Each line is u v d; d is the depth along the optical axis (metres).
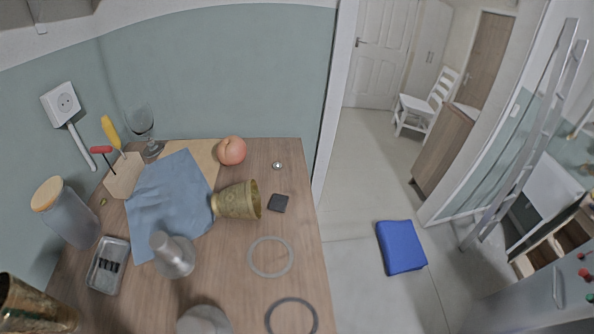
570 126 0.611
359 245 1.216
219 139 0.580
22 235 0.134
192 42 0.416
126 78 0.436
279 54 0.471
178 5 0.341
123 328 0.170
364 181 1.688
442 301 0.844
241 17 0.394
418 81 2.613
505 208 0.937
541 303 0.251
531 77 0.472
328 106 0.573
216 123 0.592
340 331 0.790
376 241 1.238
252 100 0.554
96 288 0.199
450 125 1.145
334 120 0.608
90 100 0.357
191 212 0.375
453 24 1.875
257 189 0.411
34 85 0.163
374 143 2.168
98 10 0.270
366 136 2.269
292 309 0.256
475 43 1.603
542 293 0.276
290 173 0.494
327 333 0.226
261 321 0.237
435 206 1.185
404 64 2.414
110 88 0.439
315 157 0.725
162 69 0.448
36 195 0.162
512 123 0.677
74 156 0.312
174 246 0.256
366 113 2.772
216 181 0.455
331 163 1.847
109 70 0.402
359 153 1.998
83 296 0.178
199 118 0.572
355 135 2.265
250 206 0.333
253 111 0.579
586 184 0.475
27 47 0.123
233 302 0.256
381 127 2.483
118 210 0.349
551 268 0.306
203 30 0.401
